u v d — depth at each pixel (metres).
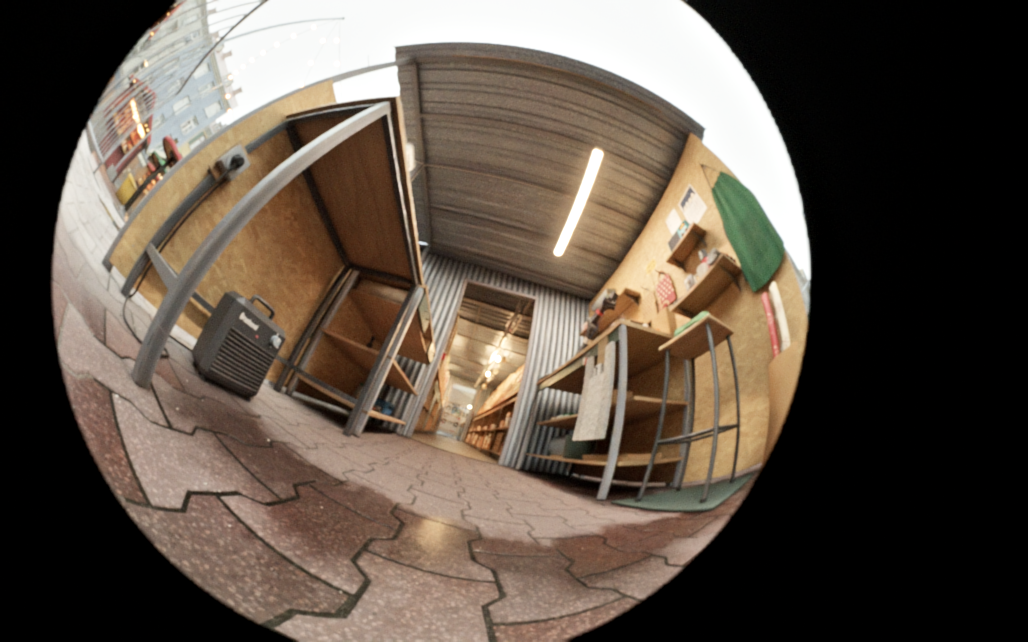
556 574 0.099
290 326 1.054
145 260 0.295
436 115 1.705
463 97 1.524
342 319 1.523
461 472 0.942
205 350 0.380
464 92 1.484
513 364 5.365
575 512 0.390
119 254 0.212
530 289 2.887
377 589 0.074
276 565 0.055
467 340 5.244
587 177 1.550
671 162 1.039
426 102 1.675
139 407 0.087
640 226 1.646
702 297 0.671
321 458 0.418
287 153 0.756
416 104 1.670
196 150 0.394
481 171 2.010
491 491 0.637
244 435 0.281
